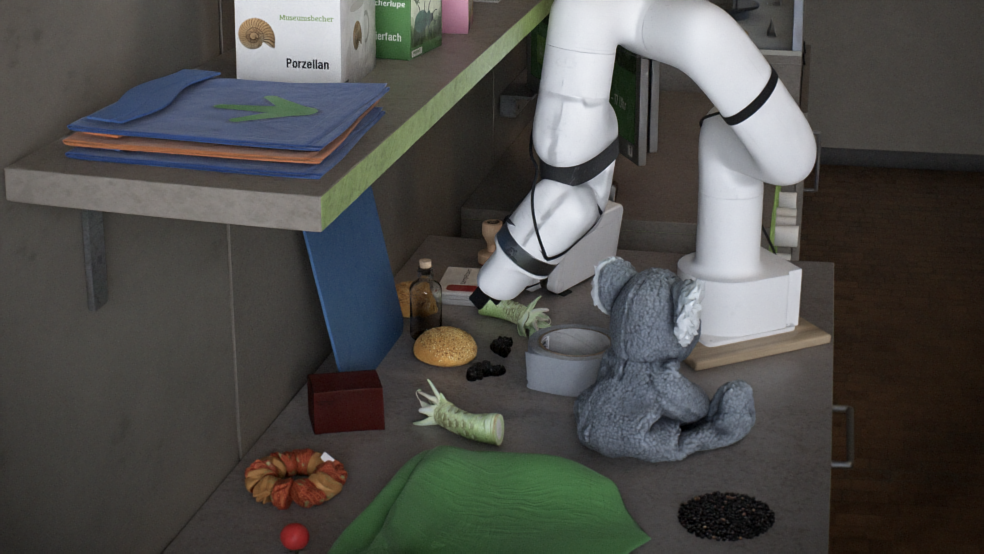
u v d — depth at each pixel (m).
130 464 1.233
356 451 1.505
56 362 1.104
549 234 1.636
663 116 2.969
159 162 1.027
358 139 1.092
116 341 1.205
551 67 1.628
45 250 1.085
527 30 1.612
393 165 2.005
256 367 1.526
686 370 1.699
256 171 1.007
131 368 1.234
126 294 1.222
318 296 1.717
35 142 1.067
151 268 1.270
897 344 3.944
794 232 2.751
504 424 1.567
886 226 4.955
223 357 1.437
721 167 1.750
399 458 1.489
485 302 1.691
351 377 1.570
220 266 1.423
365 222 1.768
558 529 1.321
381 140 1.094
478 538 1.308
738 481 1.424
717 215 1.756
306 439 1.531
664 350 1.473
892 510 3.035
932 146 5.604
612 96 2.259
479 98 2.499
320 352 1.731
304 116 1.082
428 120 1.216
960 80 5.531
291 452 1.449
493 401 1.626
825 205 5.207
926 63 5.554
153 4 1.256
